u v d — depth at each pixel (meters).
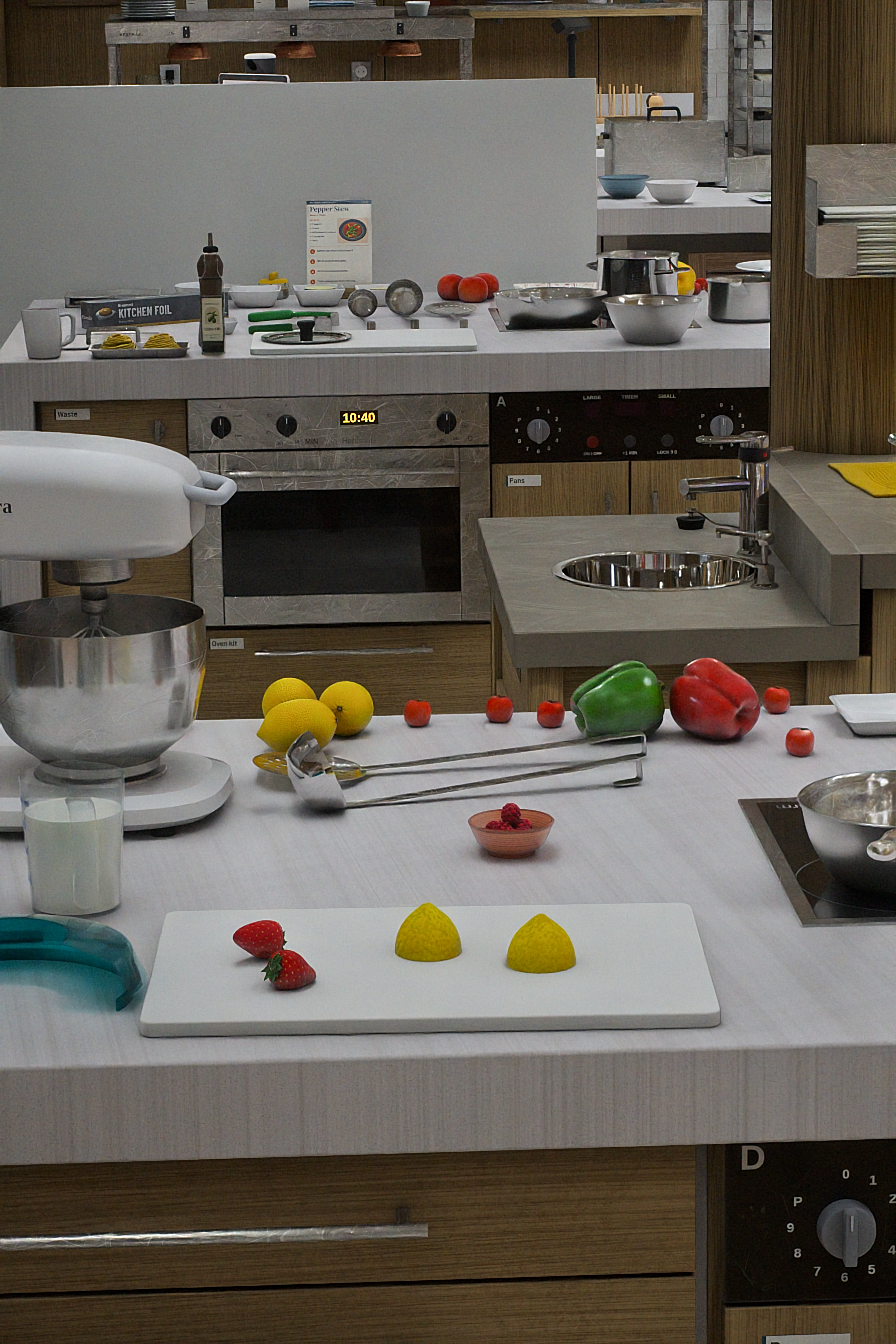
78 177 7.738
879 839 2.779
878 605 4.676
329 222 7.660
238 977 2.709
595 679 3.509
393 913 2.877
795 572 4.976
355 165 7.762
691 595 4.874
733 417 6.745
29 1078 2.548
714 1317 2.671
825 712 3.633
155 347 6.656
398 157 7.763
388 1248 2.624
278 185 7.764
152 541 3.145
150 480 3.136
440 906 2.941
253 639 6.798
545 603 4.832
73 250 7.774
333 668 6.819
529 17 13.852
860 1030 2.600
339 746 3.514
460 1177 2.613
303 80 14.169
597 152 12.211
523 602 4.841
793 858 3.064
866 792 3.065
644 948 2.770
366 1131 2.570
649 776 3.374
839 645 4.666
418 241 7.807
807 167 5.356
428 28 12.023
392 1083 2.562
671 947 2.772
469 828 3.191
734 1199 2.628
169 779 3.236
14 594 6.724
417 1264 2.628
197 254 7.790
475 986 2.678
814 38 5.367
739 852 3.097
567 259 7.833
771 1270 2.643
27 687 3.157
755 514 5.147
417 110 7.741
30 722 3.174
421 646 6.799
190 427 6.677
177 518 3.145
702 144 10.624
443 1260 2.628
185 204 7.763
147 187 7.751
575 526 5.436
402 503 7.061
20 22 14.061
